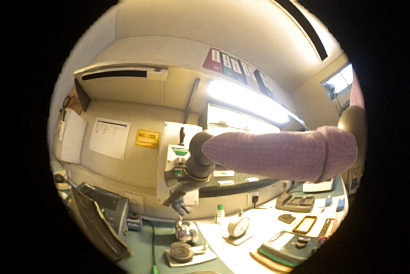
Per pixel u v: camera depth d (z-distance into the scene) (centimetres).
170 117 54.3
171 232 20.4
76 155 19.0
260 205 44.0
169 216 30.0
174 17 54.7
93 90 27.5
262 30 64.1
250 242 14.9
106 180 26.5
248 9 38.0
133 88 36.8
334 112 62.9
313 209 16.0
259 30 65.7
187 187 19.2
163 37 78.9
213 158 14.7
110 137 37.1
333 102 61.9
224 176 39.3
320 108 94.0
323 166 5.0
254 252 9.2
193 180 18.1
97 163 29.7
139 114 47.8
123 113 44.0
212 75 33.5
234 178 49.5
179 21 62.4
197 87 36.8
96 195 12.7
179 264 6.4
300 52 68.0
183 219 31.7
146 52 62.3
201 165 17.9
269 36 69.3
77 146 20.7
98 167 29.4
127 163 38.5
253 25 60.9
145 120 48.4
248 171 11.7
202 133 18.0
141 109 49.0
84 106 27.8
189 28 75.2
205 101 49.9
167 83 37.1
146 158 43.4
